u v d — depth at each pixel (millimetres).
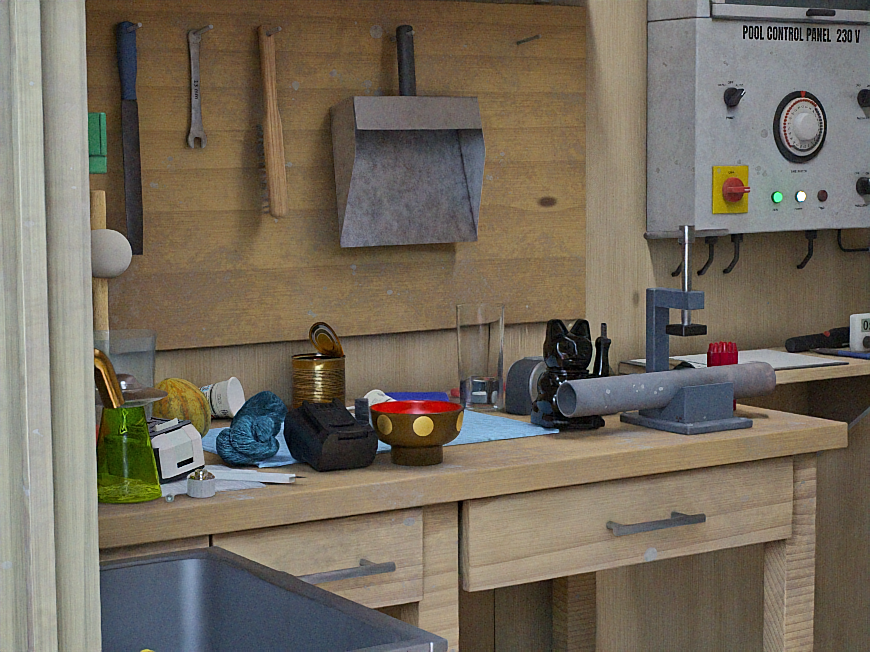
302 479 2210
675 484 2474
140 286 2658
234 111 2717
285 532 2150
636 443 2451
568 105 3052
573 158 3066
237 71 2715
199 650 1977
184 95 2671
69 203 1282
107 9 2595
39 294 1261
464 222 2905
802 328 3407
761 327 3350
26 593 1286
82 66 1279
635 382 2525
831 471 3479
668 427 2544
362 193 2812
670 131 3110
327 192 2815
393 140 2856
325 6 2786
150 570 1953
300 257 2798
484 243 2982
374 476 2227
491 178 2979
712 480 2510
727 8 3056
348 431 2249
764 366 2660
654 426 2569
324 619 1777
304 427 2280
